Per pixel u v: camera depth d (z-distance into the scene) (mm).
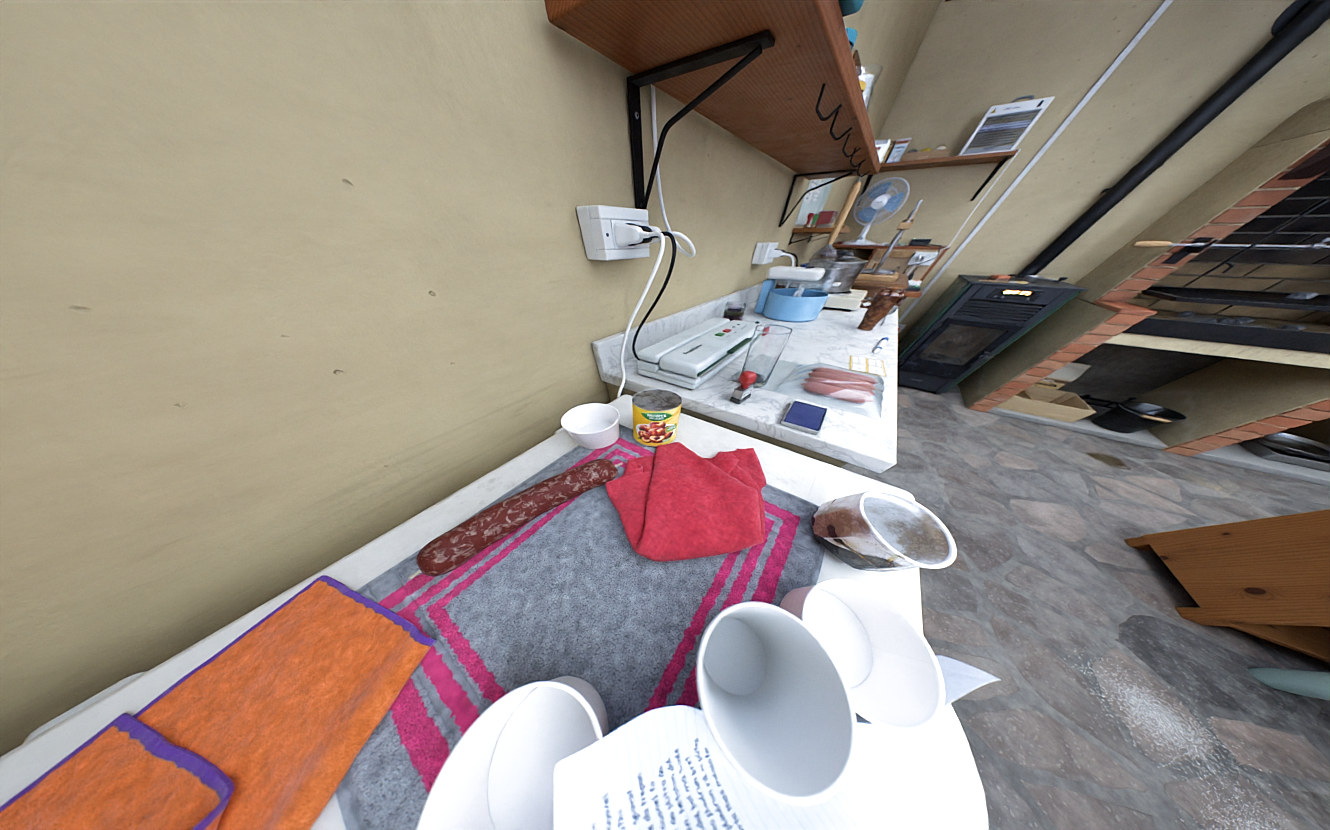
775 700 166
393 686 184
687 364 468
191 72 156
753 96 383
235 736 172
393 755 166
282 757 165
